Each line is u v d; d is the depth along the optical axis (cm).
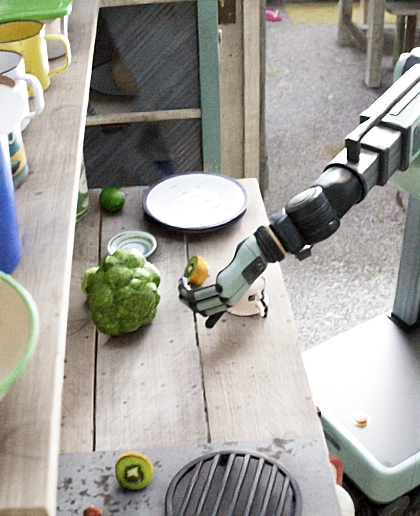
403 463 180.8
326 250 294.9
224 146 270.2
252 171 274.3
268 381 125.9
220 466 111.9
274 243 121.0
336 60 444.3
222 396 123.6
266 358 130.2
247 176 275.4
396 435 188.0
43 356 63.9
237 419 119.5
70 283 147.8
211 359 130.4
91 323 138.5
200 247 156.0
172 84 174.3
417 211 198.4
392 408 195.3
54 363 63.2
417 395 198.5
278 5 527.5
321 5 526.4
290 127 376.3
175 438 116.8
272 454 113.4
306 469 110.8
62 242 77.0
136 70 171.5
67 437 117.2
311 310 267.4
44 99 104.3
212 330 136.2
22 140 85.8
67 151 92.0
